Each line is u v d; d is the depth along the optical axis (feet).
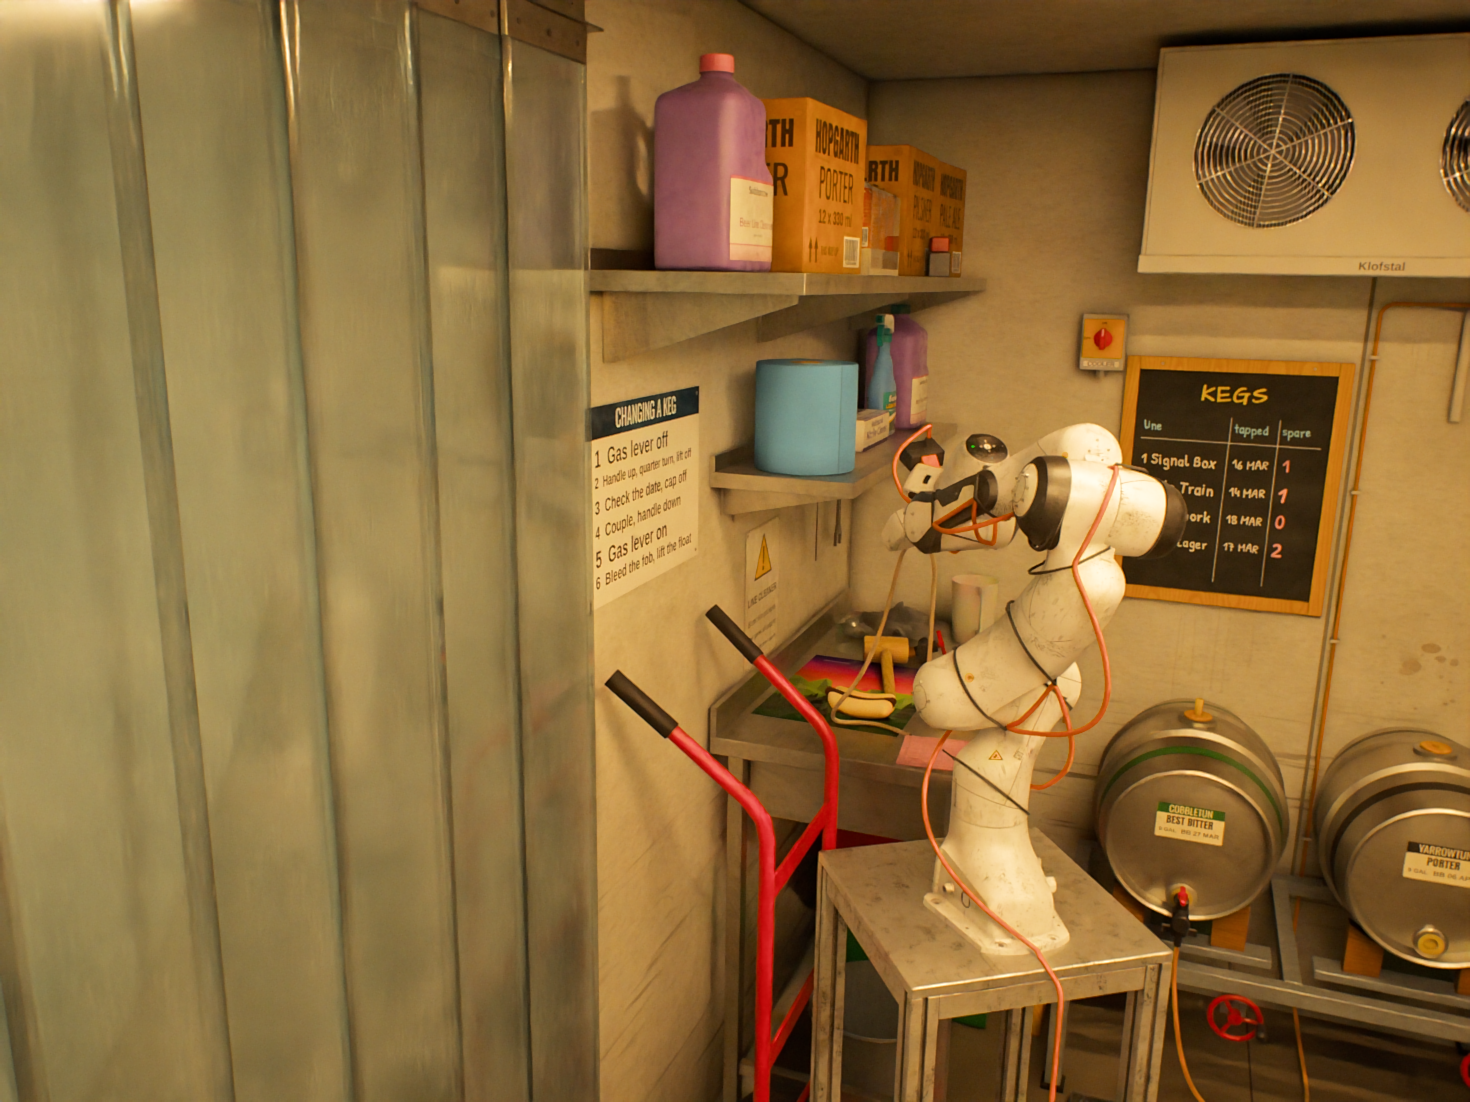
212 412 3.751
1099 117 8.801
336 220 4.201
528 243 5.034
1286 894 9.080
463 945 5.483
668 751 6.803
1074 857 10.095
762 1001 5.867
